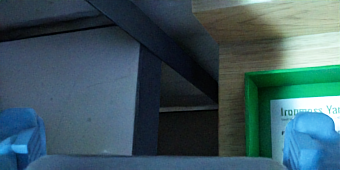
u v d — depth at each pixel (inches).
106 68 15.34
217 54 21.17
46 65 16.55
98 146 14.41
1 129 6.56
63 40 16.61
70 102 15.49
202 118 30.11
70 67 16.03
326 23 15.63
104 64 15.44
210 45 19.99
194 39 19.32
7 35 19.69
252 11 14.88
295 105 15.92
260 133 16.15
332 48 16.26
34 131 6.48
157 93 15.93
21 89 16.66
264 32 16.66
